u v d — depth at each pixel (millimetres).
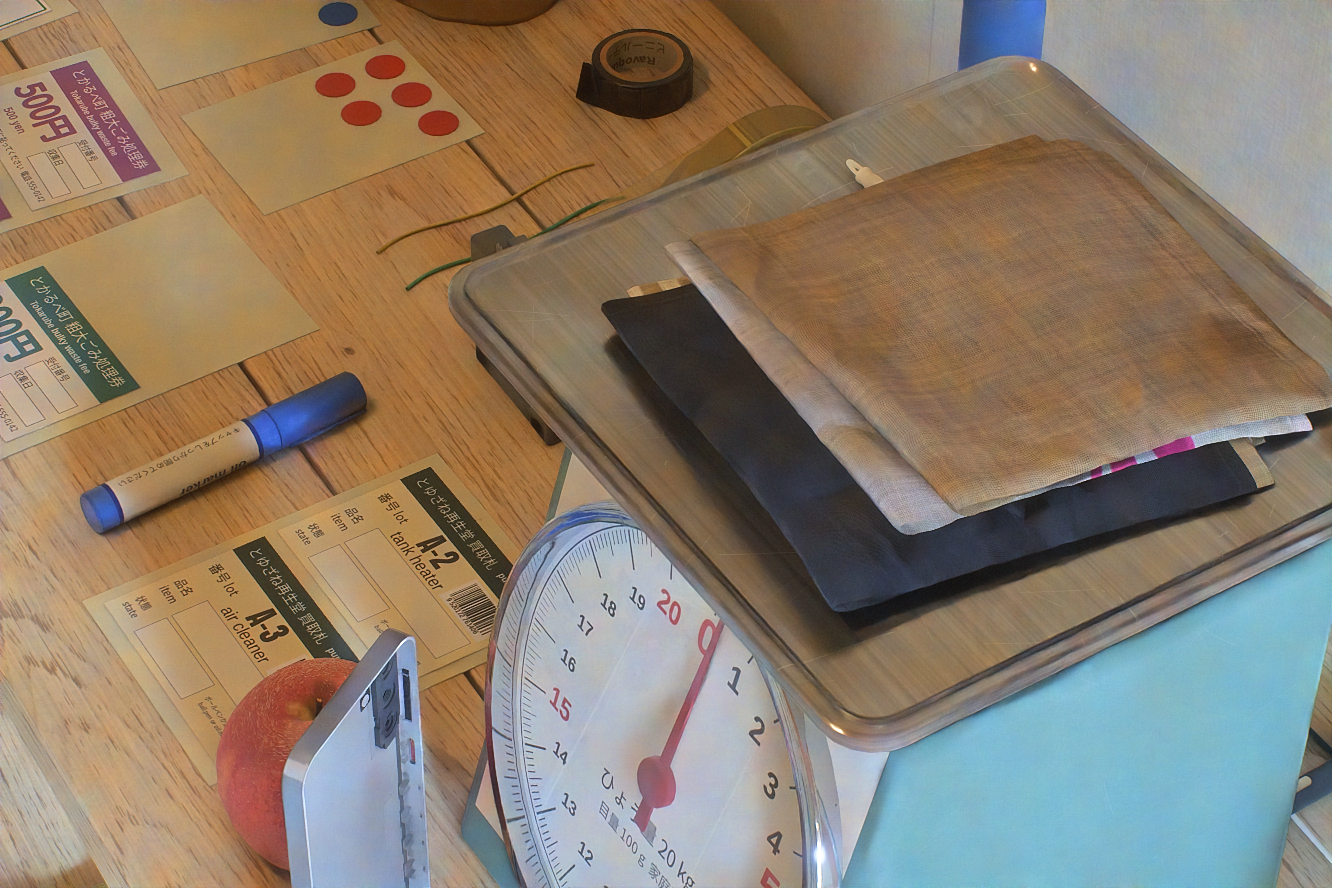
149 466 1386
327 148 1581
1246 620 1066
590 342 1070
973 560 985
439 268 1512
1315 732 1300
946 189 1107
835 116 1624
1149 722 1071
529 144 1585
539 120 1599
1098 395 1026
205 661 1327
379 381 1456
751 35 1676
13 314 1487
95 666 1326
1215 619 1055
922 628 974
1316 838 1259
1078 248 1082
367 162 1573
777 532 1004
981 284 1066
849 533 987
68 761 1288
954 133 1154
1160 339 1048
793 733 1032
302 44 1645
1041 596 984
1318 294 1088
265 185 1559
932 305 1058
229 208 1547
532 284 1092
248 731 1211
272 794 1202
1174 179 1133
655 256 1103
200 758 1289
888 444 1011
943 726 951
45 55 1638
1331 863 1252
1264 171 1306
